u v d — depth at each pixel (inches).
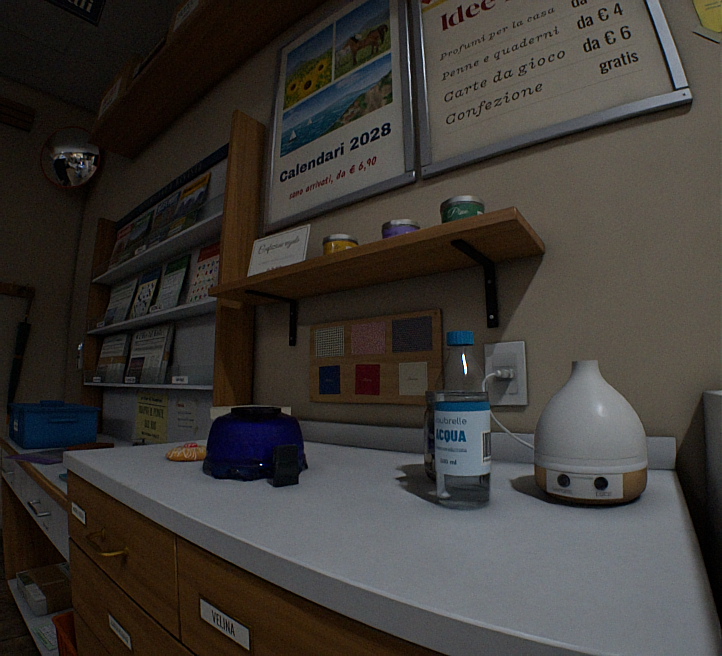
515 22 30.62
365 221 38.65
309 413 40.35
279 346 44.22
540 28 29.21
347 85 42.14
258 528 14.68
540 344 27.60
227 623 13.77
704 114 22.06
